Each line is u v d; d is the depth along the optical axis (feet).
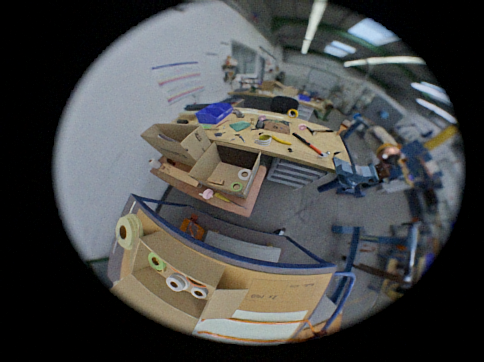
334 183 1.850
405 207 3.199
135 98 1.025
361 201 3.953
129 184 1.676
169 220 2.948
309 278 0.534
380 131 2.348
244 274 0.597
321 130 2.490
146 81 0.974
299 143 2.139
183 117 2.508
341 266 1.957
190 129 1.437
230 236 2.337
